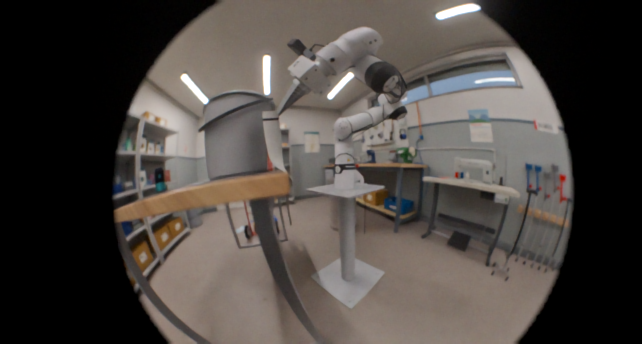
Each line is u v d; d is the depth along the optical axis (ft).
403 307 1.888
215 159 0.748
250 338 0.927
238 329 1.001
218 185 0.377
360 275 3.046
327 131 11.709
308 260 3.748
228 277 2.341
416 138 5.658
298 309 0.753
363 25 2.002
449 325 1.019
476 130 2.881
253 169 1.022
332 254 4.083
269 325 1.401
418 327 1.292
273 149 0.956
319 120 11.110
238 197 0.431
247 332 1.034
